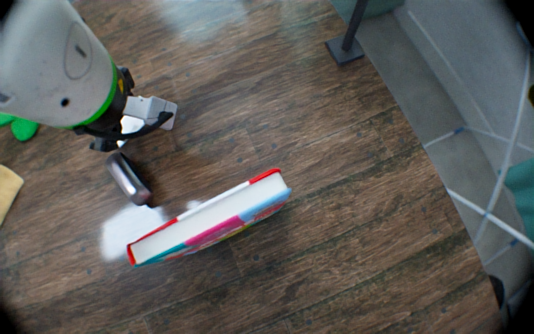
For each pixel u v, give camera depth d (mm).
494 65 1067
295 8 544
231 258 423
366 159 455
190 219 242
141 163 471
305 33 526
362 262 413
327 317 395
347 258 416
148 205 451
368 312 393
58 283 421
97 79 220
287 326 394
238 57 518
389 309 393
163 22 551
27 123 496
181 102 498
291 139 470
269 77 503
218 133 479
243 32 533
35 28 135
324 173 452
